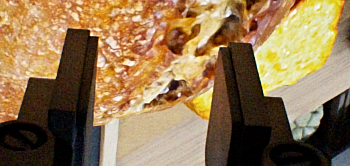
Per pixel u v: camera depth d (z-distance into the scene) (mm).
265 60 513
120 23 272
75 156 157
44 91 174
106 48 280
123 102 313
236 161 159
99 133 485
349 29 592
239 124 157
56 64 285
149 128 522
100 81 293
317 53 546
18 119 162
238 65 176
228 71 176
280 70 532
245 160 157
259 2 292
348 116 2385
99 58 283
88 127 167
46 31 274
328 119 2220
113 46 278
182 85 325
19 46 281
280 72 534
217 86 185
